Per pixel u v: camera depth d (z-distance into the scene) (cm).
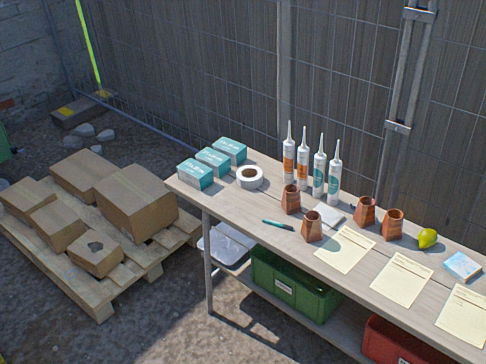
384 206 282.2
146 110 414.8
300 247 179.1
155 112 406.3
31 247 270.2
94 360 227.9
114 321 244.9
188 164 212.2
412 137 244.1
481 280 163.0
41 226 260.5
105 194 267.4
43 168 355.6
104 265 247.3
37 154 370.9
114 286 247.8
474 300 156.6
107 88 430.3
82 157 318.7
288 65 273.1
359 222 185.0
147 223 264.9
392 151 257.4
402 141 207.6
